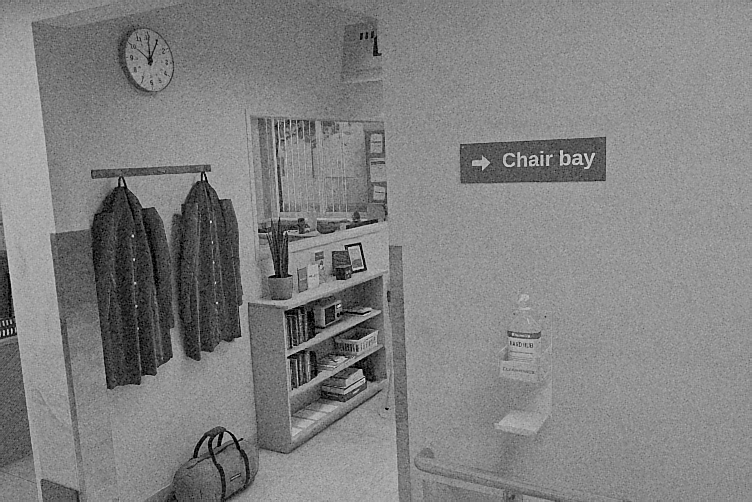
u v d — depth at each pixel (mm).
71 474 2744
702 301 1434
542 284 1608
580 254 1551
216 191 3592
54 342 2665
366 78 4046
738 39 1327
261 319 3814
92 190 2913
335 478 3562
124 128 3049
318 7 4364
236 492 3457
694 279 1435
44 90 2488
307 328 4057
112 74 2981
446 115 1666
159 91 3221
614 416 1569
